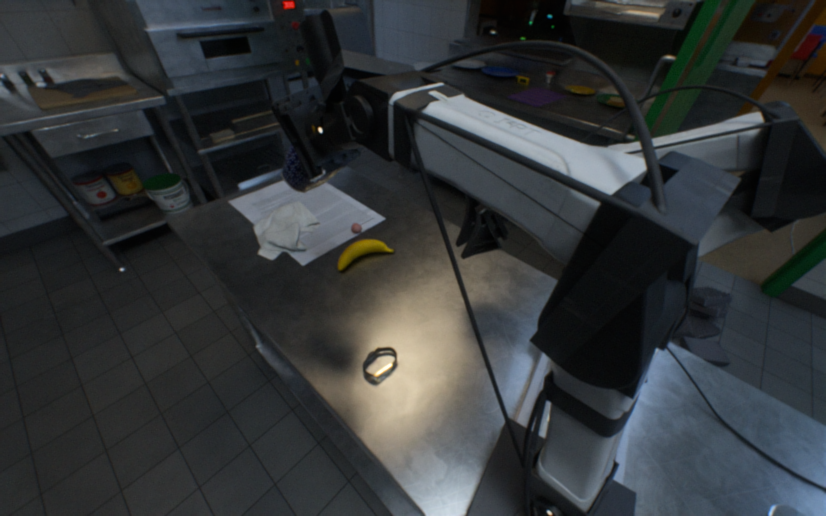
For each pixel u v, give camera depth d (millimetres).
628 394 202
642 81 1979
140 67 1808
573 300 184
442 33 2694
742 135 378
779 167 364
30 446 1290
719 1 1015
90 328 1693
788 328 1886
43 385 1468
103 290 1881
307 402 1240
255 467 1269
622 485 462
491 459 479
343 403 576
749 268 2260
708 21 1050
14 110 1481
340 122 304
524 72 2375
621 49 1971
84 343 1629
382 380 611
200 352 1619
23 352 1580
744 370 1672
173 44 1586
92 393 1451
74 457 1269
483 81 2174
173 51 1598
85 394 1446
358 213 1002
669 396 611
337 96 326
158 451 1296
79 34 1843
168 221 935
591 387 223
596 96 1956
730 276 2192
